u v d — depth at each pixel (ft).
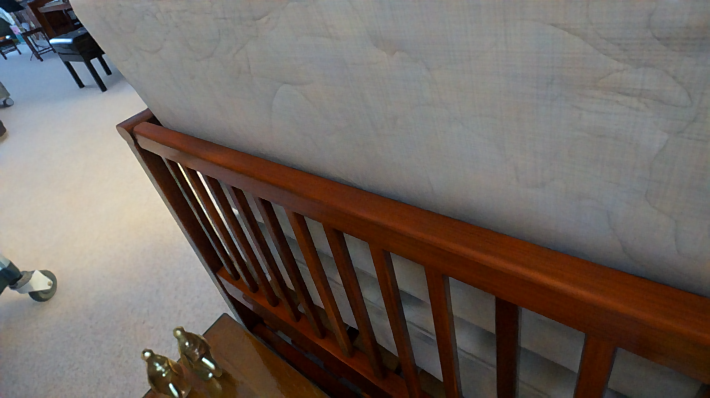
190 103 1.565
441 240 0.932
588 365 0.866
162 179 2.254
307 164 1.311
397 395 1.746
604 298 0.723
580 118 0.607
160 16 1.202
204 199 2.010
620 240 0.730
